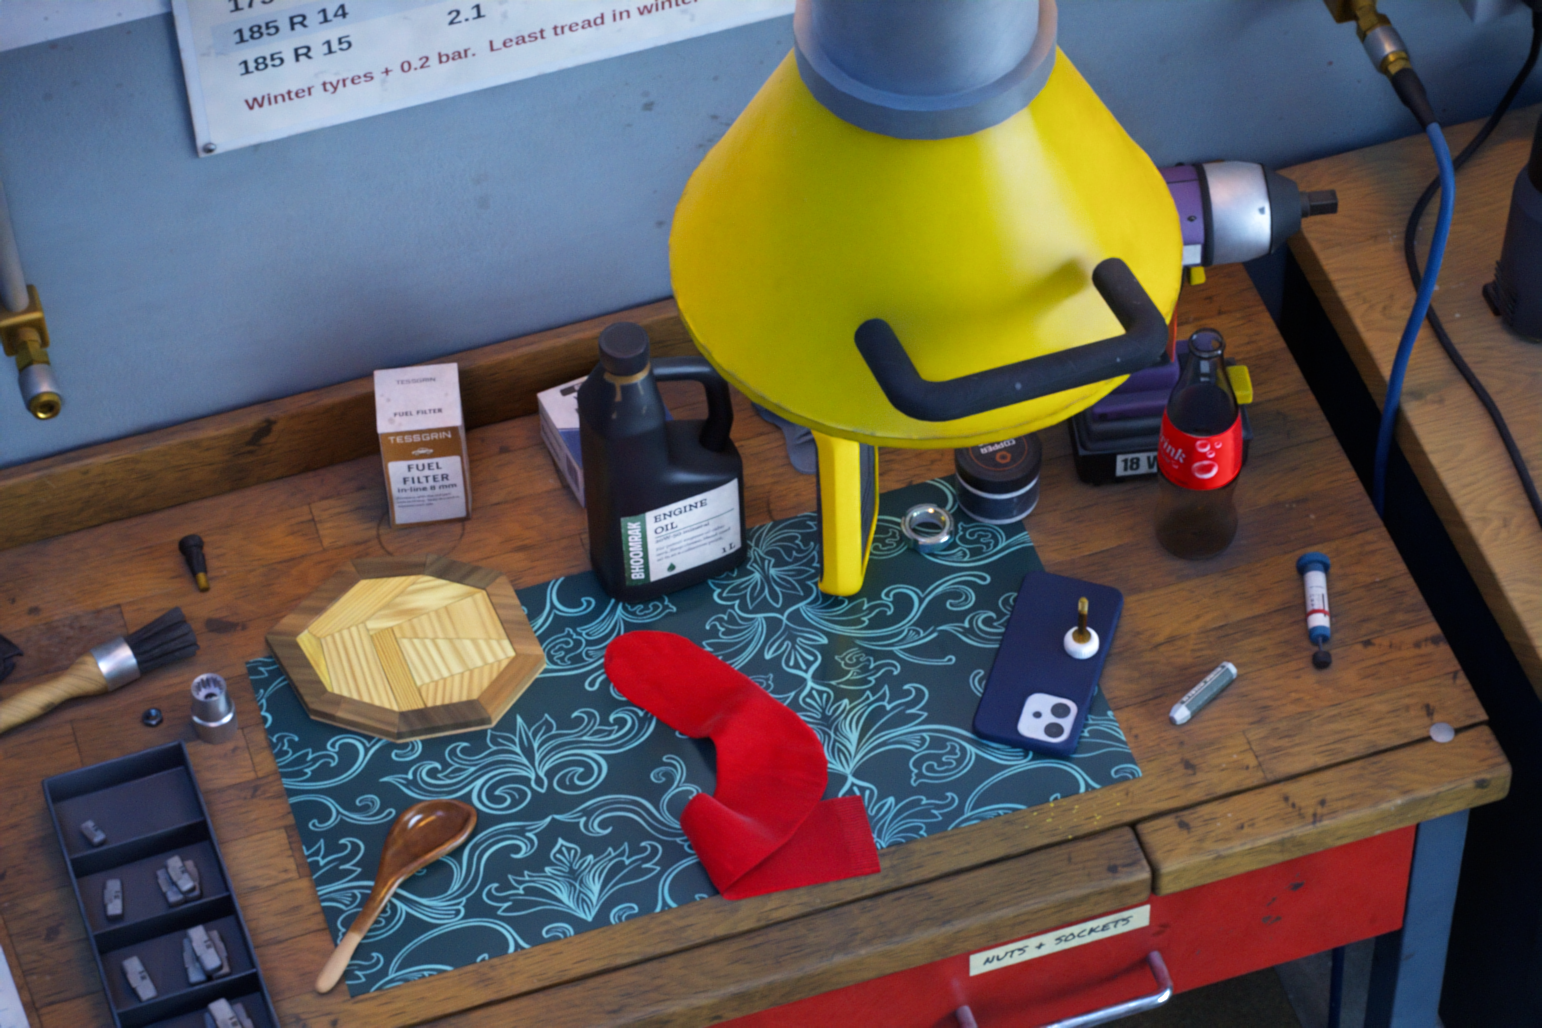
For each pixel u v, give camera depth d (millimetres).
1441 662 3087
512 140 3072
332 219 3073
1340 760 3035
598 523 3090
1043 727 3043
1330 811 3007
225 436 3168
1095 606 3111
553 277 3186
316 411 3179
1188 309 3305
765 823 3005
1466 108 3365
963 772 3035
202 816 3019
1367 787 3019
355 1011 2924
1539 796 3184
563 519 3191
